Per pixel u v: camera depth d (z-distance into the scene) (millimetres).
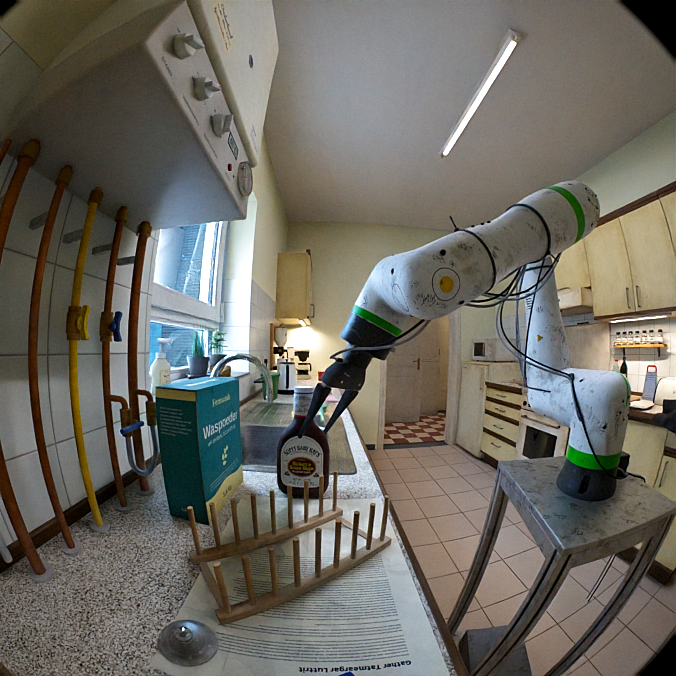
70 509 281
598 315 1246
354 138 1648
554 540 242
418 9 517
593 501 281
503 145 1390
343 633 187
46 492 245
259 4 258
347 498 518
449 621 554
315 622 205
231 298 1618
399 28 665
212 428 442
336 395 1846
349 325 485
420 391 4308
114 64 106
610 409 294
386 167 1989
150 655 111
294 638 179
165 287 956
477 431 2553
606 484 275
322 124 1507
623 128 582
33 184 204
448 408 3200
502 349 2563
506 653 203
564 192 302
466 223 2838
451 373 3194
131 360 453
